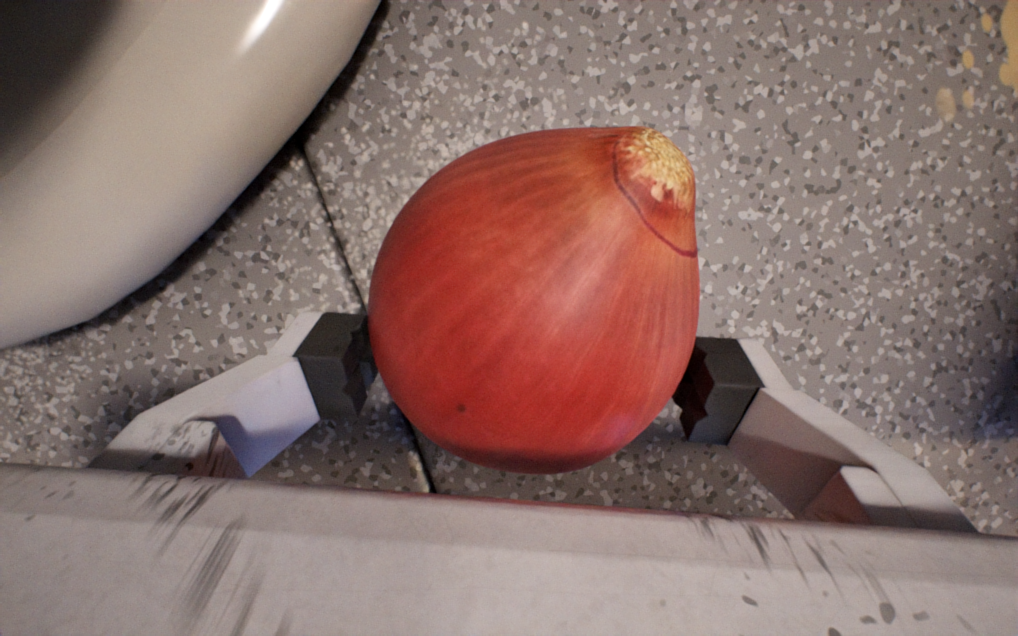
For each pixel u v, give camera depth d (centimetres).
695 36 12.9
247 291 12.8
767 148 13.3
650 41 12.9
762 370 8.0
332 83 11.4
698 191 13.3
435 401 6.9
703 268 13.5
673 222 6.1
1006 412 14.4
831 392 14.0
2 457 12.8
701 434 8.6
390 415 13.4
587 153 6.1
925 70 13.4
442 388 6.6
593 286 5.9
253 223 12.7
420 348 6.6
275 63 9.7
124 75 8.9
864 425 14.2
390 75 12.6
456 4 12.5
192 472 5.9
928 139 13.5
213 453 6.3
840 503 6.1
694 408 8.6
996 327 14.2
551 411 6.4
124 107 9.1
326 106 12.5
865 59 13.2
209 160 10.0
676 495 14.0
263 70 9.7
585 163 6.0
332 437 13.3
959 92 13.5
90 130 9.0
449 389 6.6
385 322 7.1
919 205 13.7
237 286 12.8
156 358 12.8
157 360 12.8
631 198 5.8
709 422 8.3
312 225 12.8
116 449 6.0
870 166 13.5
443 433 7.4
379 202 12.8
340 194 12.7
